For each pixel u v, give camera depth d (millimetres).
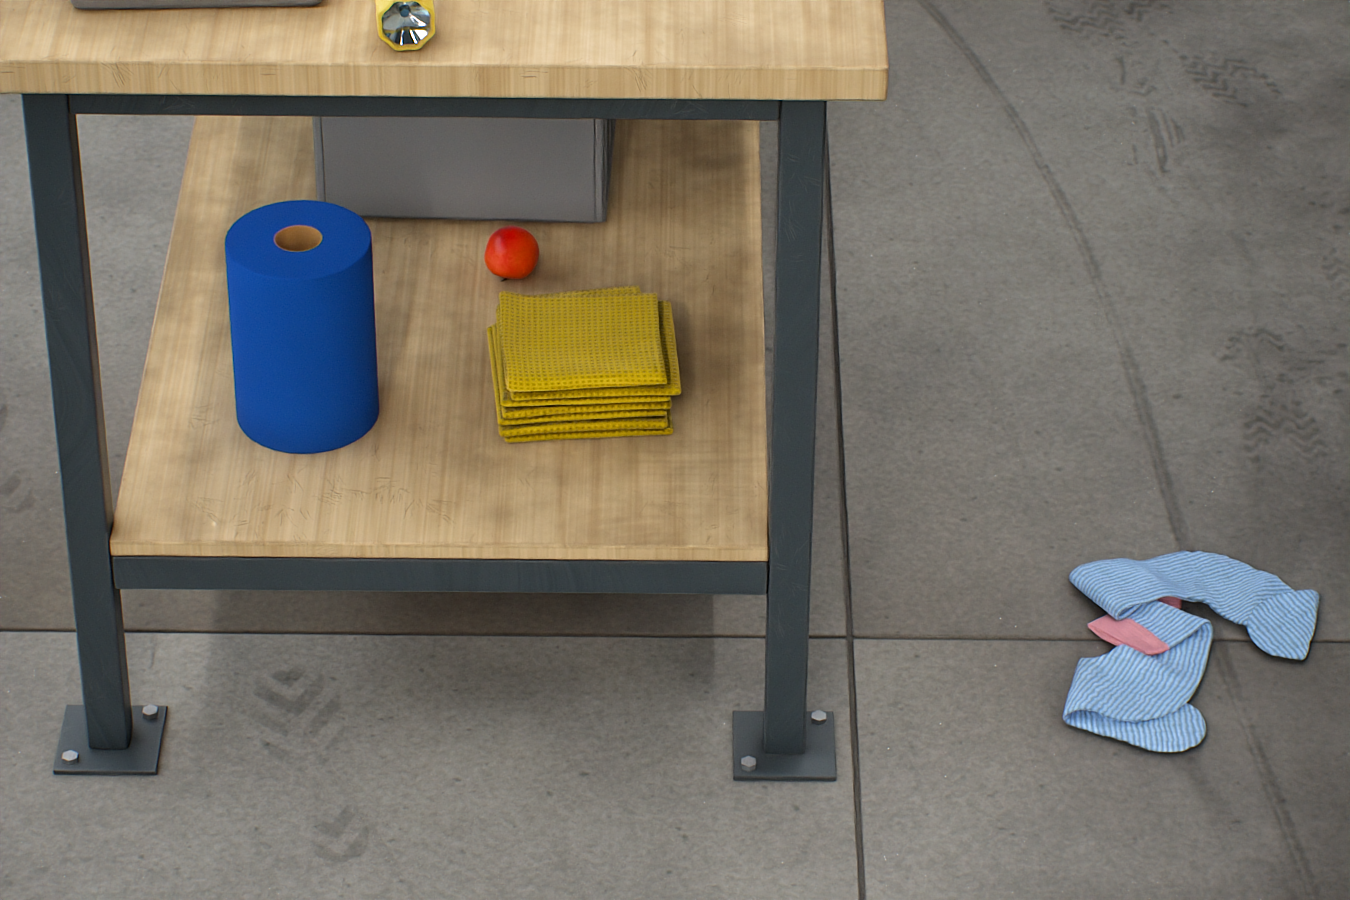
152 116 4813
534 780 3810
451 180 4104
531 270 4040
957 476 4220
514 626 4004
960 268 4551
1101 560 4062
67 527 3678
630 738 3862
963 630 4004
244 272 3703
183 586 3717
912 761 3837
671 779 3812
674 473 3781
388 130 4072
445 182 4106
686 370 3922
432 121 4064
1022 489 4202
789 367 3571
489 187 4107
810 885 3690
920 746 3856
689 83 3343
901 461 4241
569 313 3881
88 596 3724
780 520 3669
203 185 4197
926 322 4459
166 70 3338
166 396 3879
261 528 3704
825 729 3866
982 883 3695
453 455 3802
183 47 3350
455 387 3895
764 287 4515
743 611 4027
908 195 4679
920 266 4553
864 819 3767
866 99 3352
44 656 3959
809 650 3976
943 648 3980
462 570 3704
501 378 3830
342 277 3705
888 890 3686
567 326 3863
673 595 4048
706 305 4017
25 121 3427
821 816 3770
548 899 3672
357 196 4120
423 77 3341
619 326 3863
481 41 3363
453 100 3412
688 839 3742
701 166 4236
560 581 3711
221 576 3710
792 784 3808
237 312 3743
